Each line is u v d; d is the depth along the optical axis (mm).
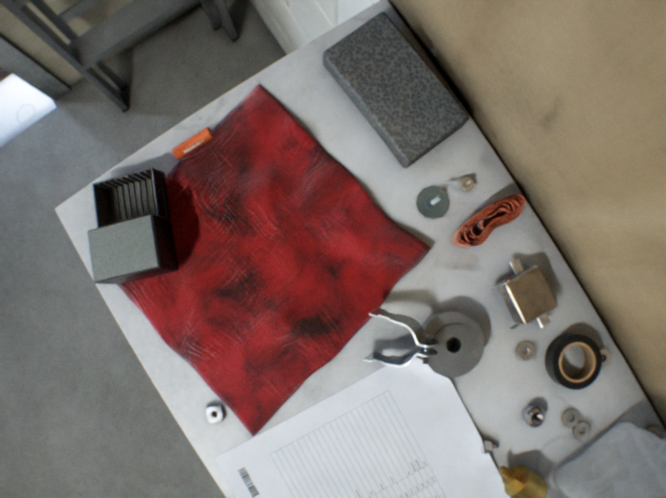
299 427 497
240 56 1415
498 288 505
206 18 1424
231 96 523
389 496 491
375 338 504
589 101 336
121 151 1393
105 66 1262
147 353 502
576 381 483
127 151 1393
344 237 500
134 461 1327
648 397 506
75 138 1395
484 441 490
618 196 368
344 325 500
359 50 496
